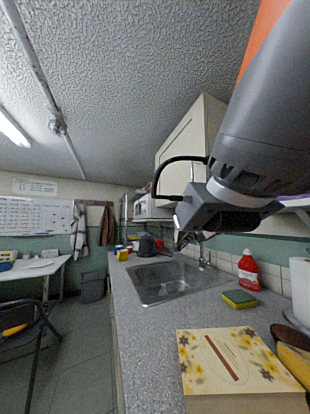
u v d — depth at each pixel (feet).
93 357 2.790
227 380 0.620
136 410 0.599
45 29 1.207
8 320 1.845
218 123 1.657
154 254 3.289
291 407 0.558
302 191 0.283
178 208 0.591
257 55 0.186
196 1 1.055
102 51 1.363
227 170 0.312
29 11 1.104
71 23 1.171
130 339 0.961
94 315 4.047
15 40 1.279
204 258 2.455
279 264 1.577
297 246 1.434
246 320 1.145
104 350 2.942
